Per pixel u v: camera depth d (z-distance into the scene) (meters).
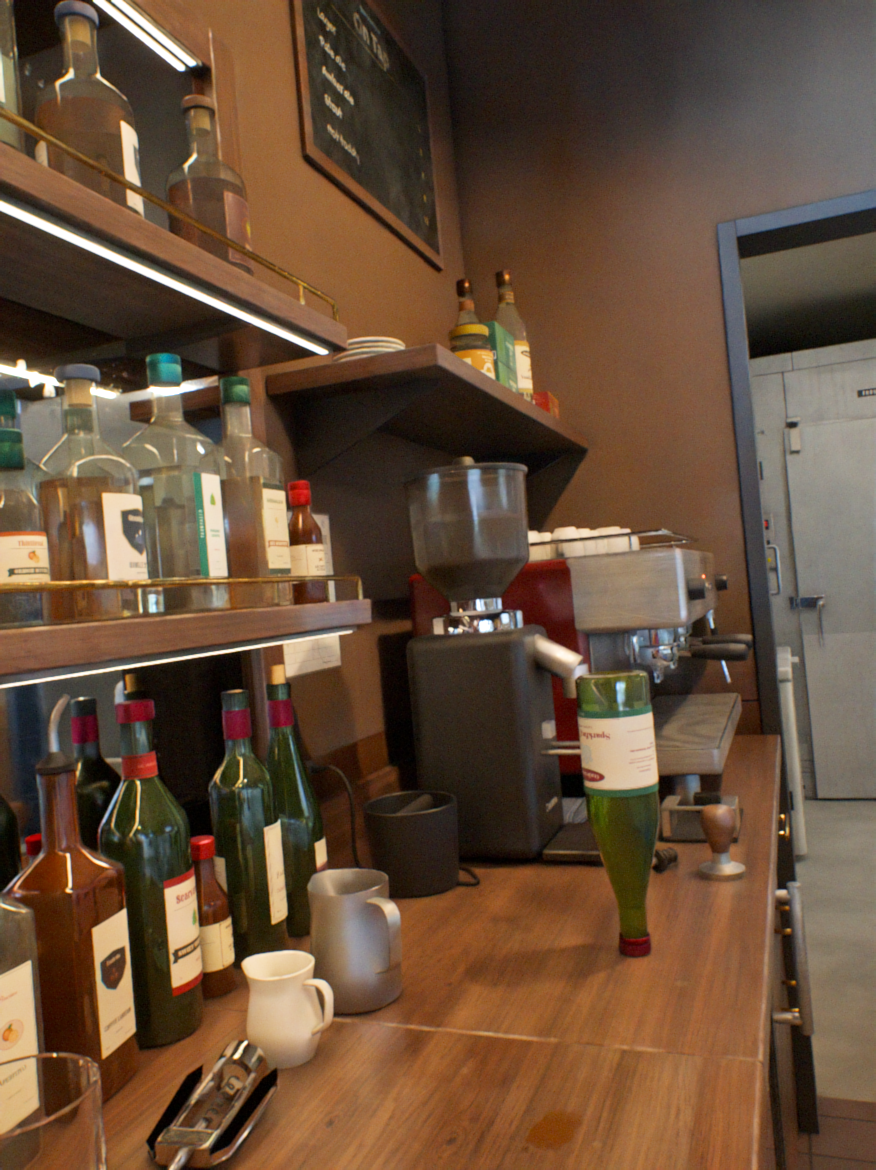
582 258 2.272
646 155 2.212
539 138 2.306
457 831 1.237
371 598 1.686
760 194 2.121
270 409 1.406
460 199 2.384
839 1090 2.268
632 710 0.930
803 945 1.488
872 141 2.036
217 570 0.952
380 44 1.932
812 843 4.267
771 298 5.050
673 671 2.211
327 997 0.776
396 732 1.738
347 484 1.633
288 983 0.780
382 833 1.196
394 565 1.797
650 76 2.205
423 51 2.228
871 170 2.037
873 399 4.919
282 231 1.490
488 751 1.296
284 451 1.435
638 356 2.227
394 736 1.728
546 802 1.328
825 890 3.646
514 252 2.334
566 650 1.333
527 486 2.333
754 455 2.125
